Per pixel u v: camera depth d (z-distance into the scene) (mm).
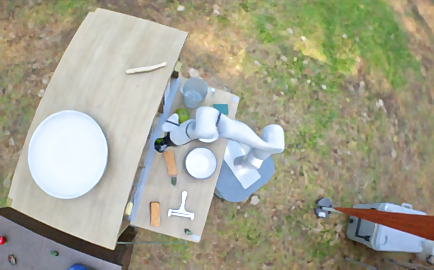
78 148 631
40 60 1662
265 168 1616
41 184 538
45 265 732
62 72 666
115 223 625
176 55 766
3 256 685
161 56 753
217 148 1147
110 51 716
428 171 2492
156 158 1073
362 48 2546
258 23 2216
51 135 605
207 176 1069
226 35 2099
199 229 1054
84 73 683
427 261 1983
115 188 645
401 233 1625
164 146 854
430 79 2919
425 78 2872
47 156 597
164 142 858
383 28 2796
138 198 1019
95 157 638
